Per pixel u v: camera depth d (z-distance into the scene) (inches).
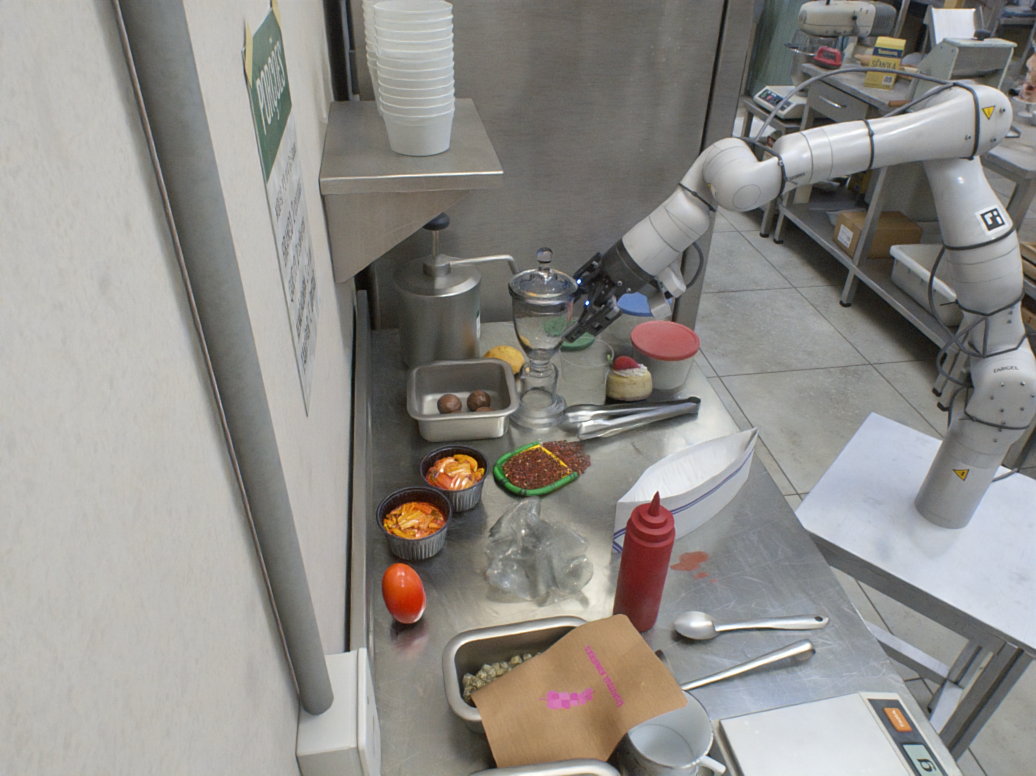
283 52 25.43
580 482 43.07
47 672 6.63
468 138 40.33
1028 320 90.09
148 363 9.98
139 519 9.20
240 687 13.40
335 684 19.51
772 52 236.07
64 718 6.87
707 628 34.74
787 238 155.17
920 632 74.69
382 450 45.01
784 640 34.44
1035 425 90.04
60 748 6.74
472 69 48.36
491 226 55.08
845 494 51.90
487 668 31.90
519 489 41.84
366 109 44.70
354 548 33.94
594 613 35.50
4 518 6.15
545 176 53.50
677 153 54.15
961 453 46.34
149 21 9.34
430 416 43.76
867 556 47.18
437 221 47.11
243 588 14.27
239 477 14.69
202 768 10.81
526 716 28.30
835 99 126.29
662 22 48.60
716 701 31.82
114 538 8.39
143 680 8.88
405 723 30.70
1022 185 90.83
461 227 54.72
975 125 36.07
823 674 32.98
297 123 28.54
